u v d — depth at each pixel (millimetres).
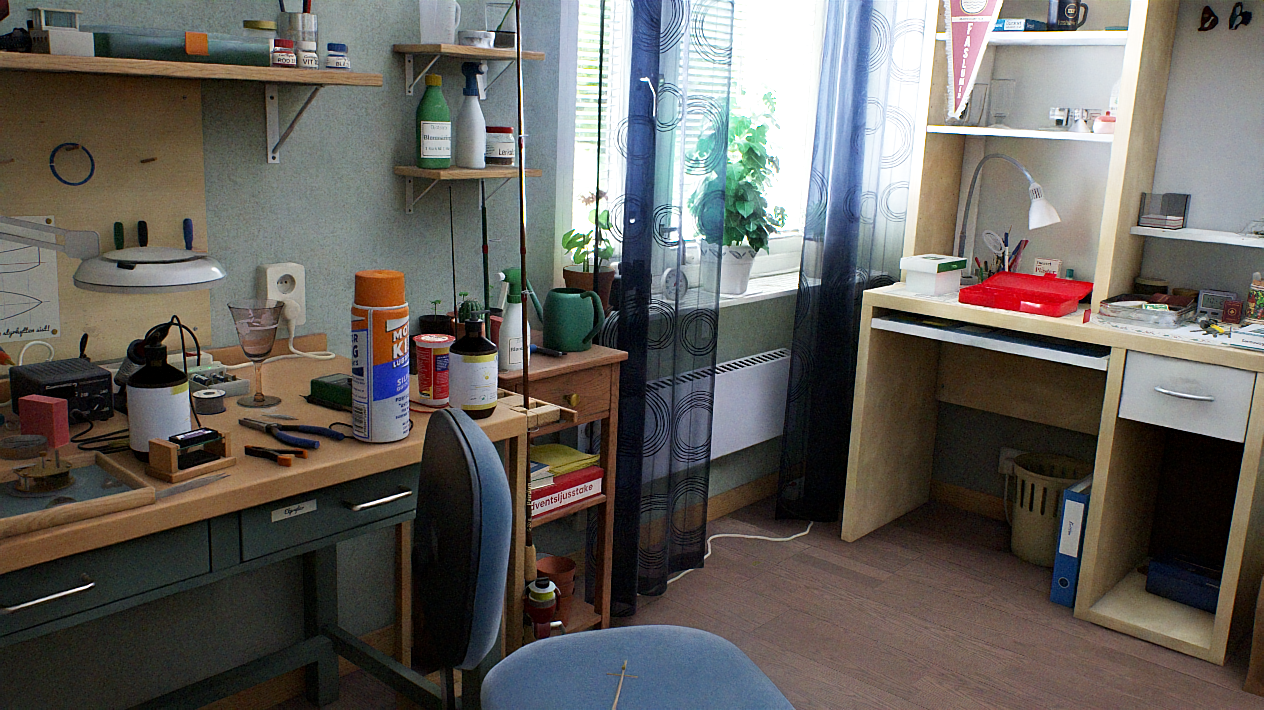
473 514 1171
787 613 2739
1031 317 2759
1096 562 2737
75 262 1779
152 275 1382
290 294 2060
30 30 1604
